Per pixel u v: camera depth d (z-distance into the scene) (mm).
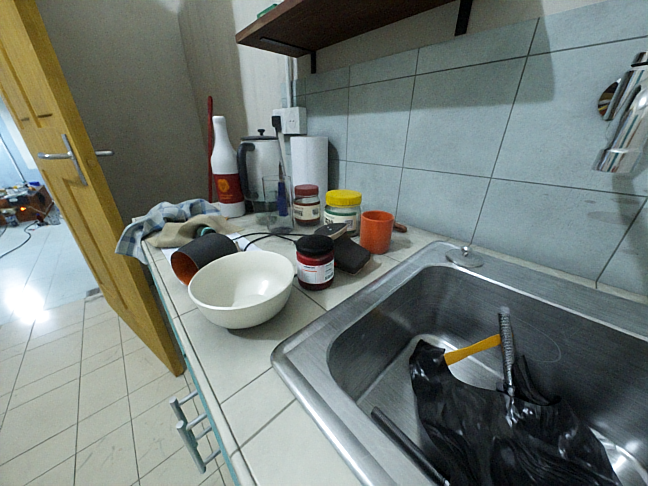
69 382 1126
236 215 710
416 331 511
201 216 611
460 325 468
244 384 242
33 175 3926
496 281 405
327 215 568
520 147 433
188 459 862
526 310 380
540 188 429
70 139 679
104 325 1463
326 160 760
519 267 445
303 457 187
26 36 574
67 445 897
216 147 635
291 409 220
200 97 1557
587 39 342
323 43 664
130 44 1358
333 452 190
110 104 1380
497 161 466
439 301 485
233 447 193
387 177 664
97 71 1304
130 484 798
